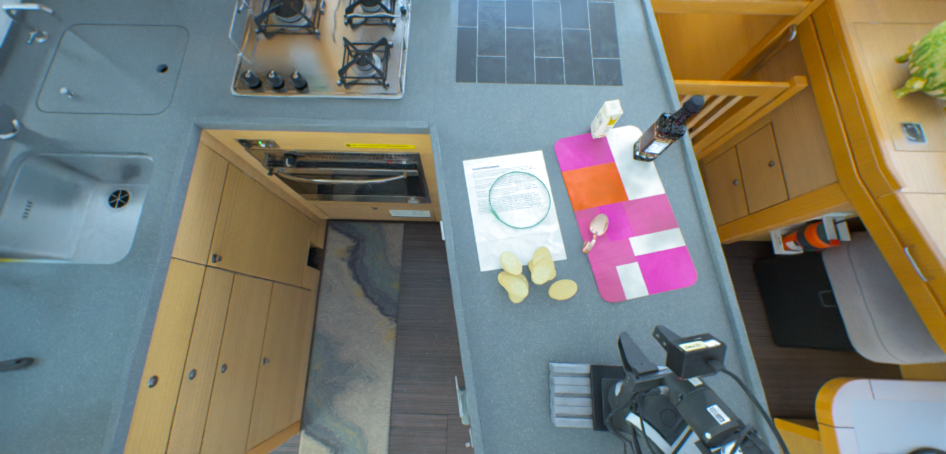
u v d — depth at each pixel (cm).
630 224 81.6
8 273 79.3
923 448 116.0
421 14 97.9
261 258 121.0
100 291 78.2
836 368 160.0
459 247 80.6
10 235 85.9
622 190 83.8
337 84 90.9
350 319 165.5
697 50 175.6
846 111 109.6
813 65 120.3
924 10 115.3
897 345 115.9
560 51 94.4
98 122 89.3
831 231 125.6
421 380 159.1
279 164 111.4
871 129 102.8
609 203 82.9
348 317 165.8
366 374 159.2
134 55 94.7
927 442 117.3
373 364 160.3
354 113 89.8
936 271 94.8
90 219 101.8
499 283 78.4
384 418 154.5
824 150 118.2
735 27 151.0
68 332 75.9
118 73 93.2
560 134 88.1
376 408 155.5
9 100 91.0
